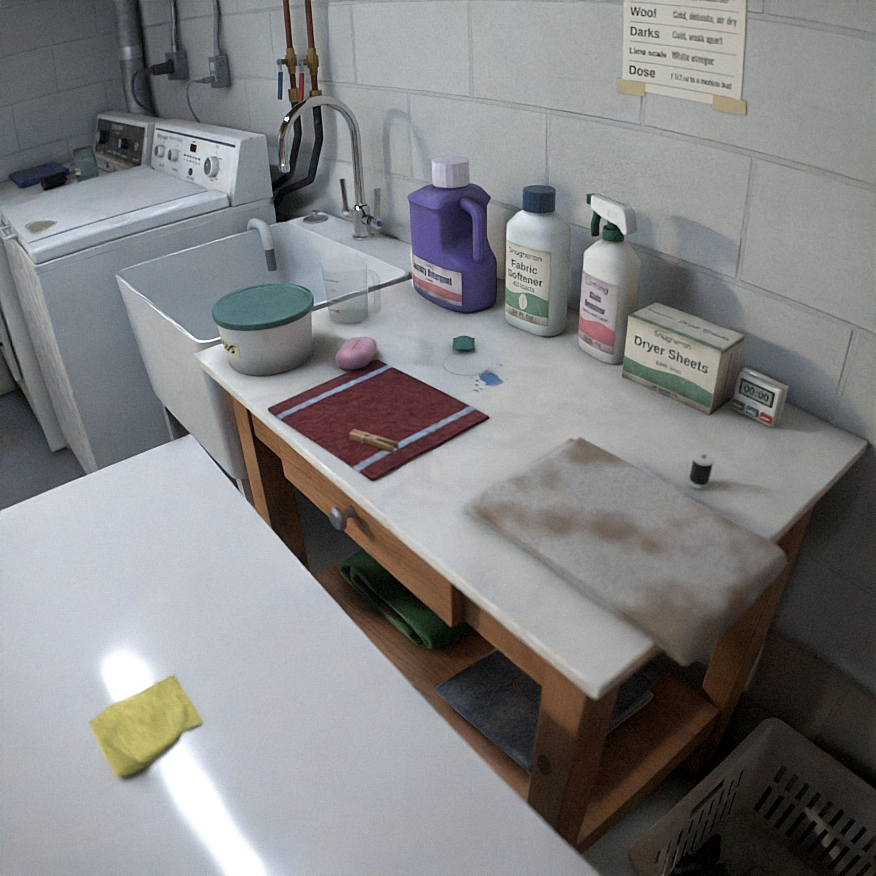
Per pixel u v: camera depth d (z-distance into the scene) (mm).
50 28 2387
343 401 1092
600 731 837
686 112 996
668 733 1247
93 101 2652
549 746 858
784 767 1333
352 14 1505
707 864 1196
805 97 836
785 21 804
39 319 1855
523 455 967
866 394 942
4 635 839
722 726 1340
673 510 828
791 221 937
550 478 889
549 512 838
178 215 1761
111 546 982
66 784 667
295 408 1080
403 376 1147
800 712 1252
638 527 809
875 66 735
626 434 999
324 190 1901
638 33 993
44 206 1908
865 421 959
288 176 1930
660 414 1038
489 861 605
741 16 849
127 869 592
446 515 872
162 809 650
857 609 1076
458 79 1343
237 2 1871
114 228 1669
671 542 785
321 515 2214
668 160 1060
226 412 1396
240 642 837
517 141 1295
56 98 2547
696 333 1017
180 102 2455
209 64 2060
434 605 924
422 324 1311
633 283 1084
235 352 1158
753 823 1307
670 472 923
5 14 2241
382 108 1566
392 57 1465
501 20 1192
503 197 1386
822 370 989
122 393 1877
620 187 1157
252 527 1010
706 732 1289
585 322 1171
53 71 2485
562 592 760
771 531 818
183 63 2277
